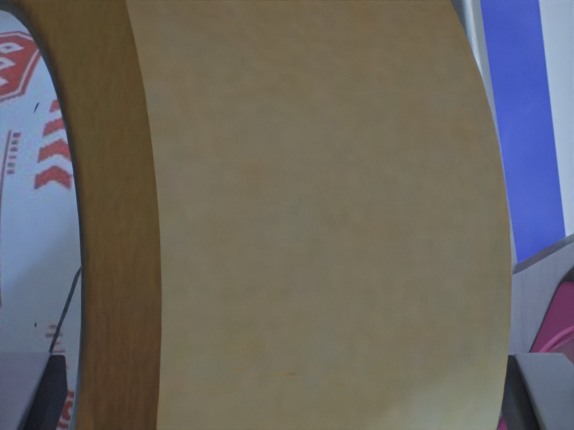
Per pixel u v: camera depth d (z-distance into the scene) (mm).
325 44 141
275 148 132
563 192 297
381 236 137
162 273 123
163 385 124
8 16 179
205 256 125
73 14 143
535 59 275
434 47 150
